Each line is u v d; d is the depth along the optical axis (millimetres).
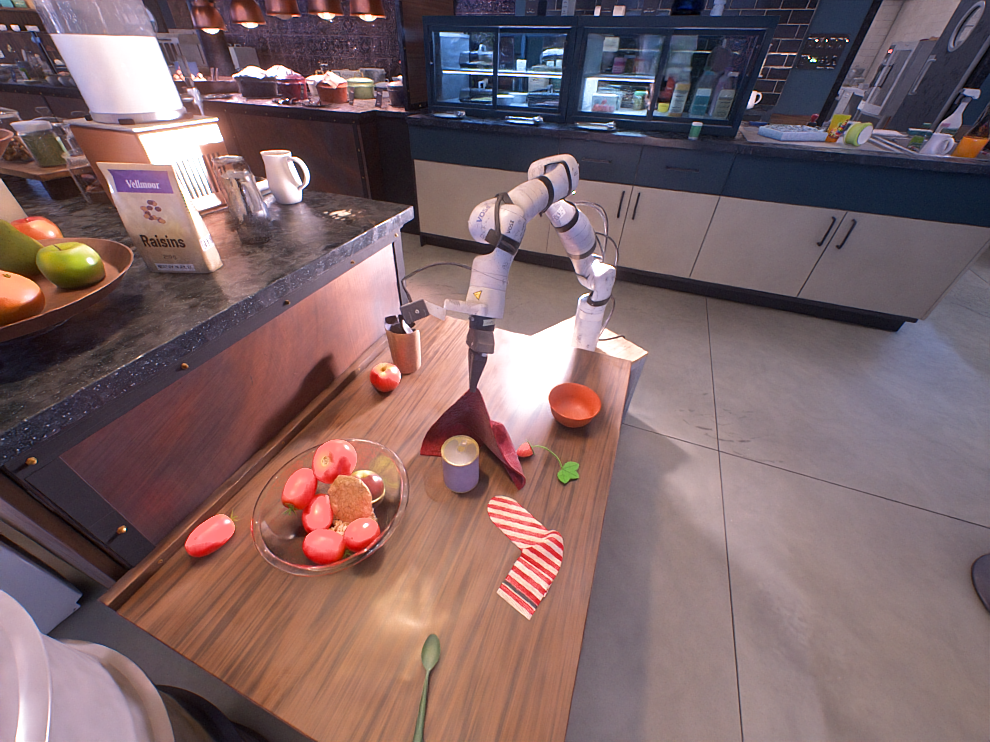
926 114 3685
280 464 837
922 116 3735
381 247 1060
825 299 2285
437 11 2792
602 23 2115
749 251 2288
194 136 963
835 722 944
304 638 592
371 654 579
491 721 524
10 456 458
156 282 732
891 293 2149
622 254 2572
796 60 3582
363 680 555
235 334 714
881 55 7003
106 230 927
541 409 981
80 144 941
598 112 2361
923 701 978
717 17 1942
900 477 1502
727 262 2365
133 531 631
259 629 600
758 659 1039
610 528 1317
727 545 1279
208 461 734
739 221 2220
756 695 980
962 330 2333
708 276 2452
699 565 1227
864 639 1080
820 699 977
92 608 1100
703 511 1373
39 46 3729
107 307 661
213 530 670
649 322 2332
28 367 536
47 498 519
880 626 1105
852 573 1218
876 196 1939
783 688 992
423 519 746
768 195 2098
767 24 1894
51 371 531
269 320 776
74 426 524
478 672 564
